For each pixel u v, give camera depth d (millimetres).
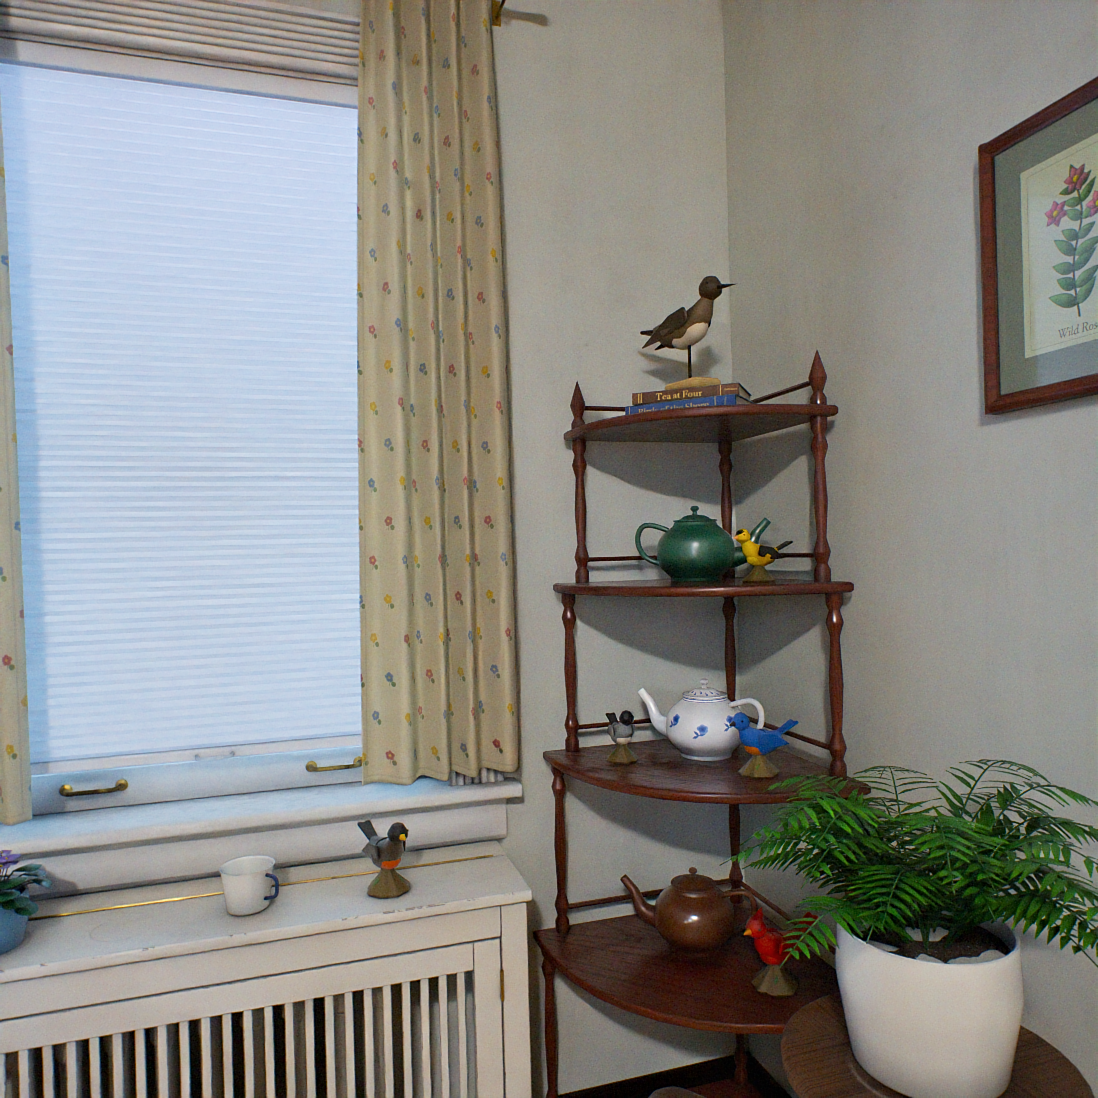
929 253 1234
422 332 1511
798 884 1603
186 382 1488
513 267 1649
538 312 1664
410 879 1427
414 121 1516
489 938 1369
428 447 1504
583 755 1590
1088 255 974
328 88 1549
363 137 1502
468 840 1603
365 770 1477
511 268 1648
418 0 1490
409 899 1344
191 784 1545
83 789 1492
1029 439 1076
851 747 1439
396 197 1468
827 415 1409
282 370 1527
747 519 1748
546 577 1667
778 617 1645
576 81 1690
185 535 1478
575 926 1640
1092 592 996
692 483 1764
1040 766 1073
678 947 1508
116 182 1448
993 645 1140
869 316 1365
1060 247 1009
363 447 1492
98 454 1439
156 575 1465
